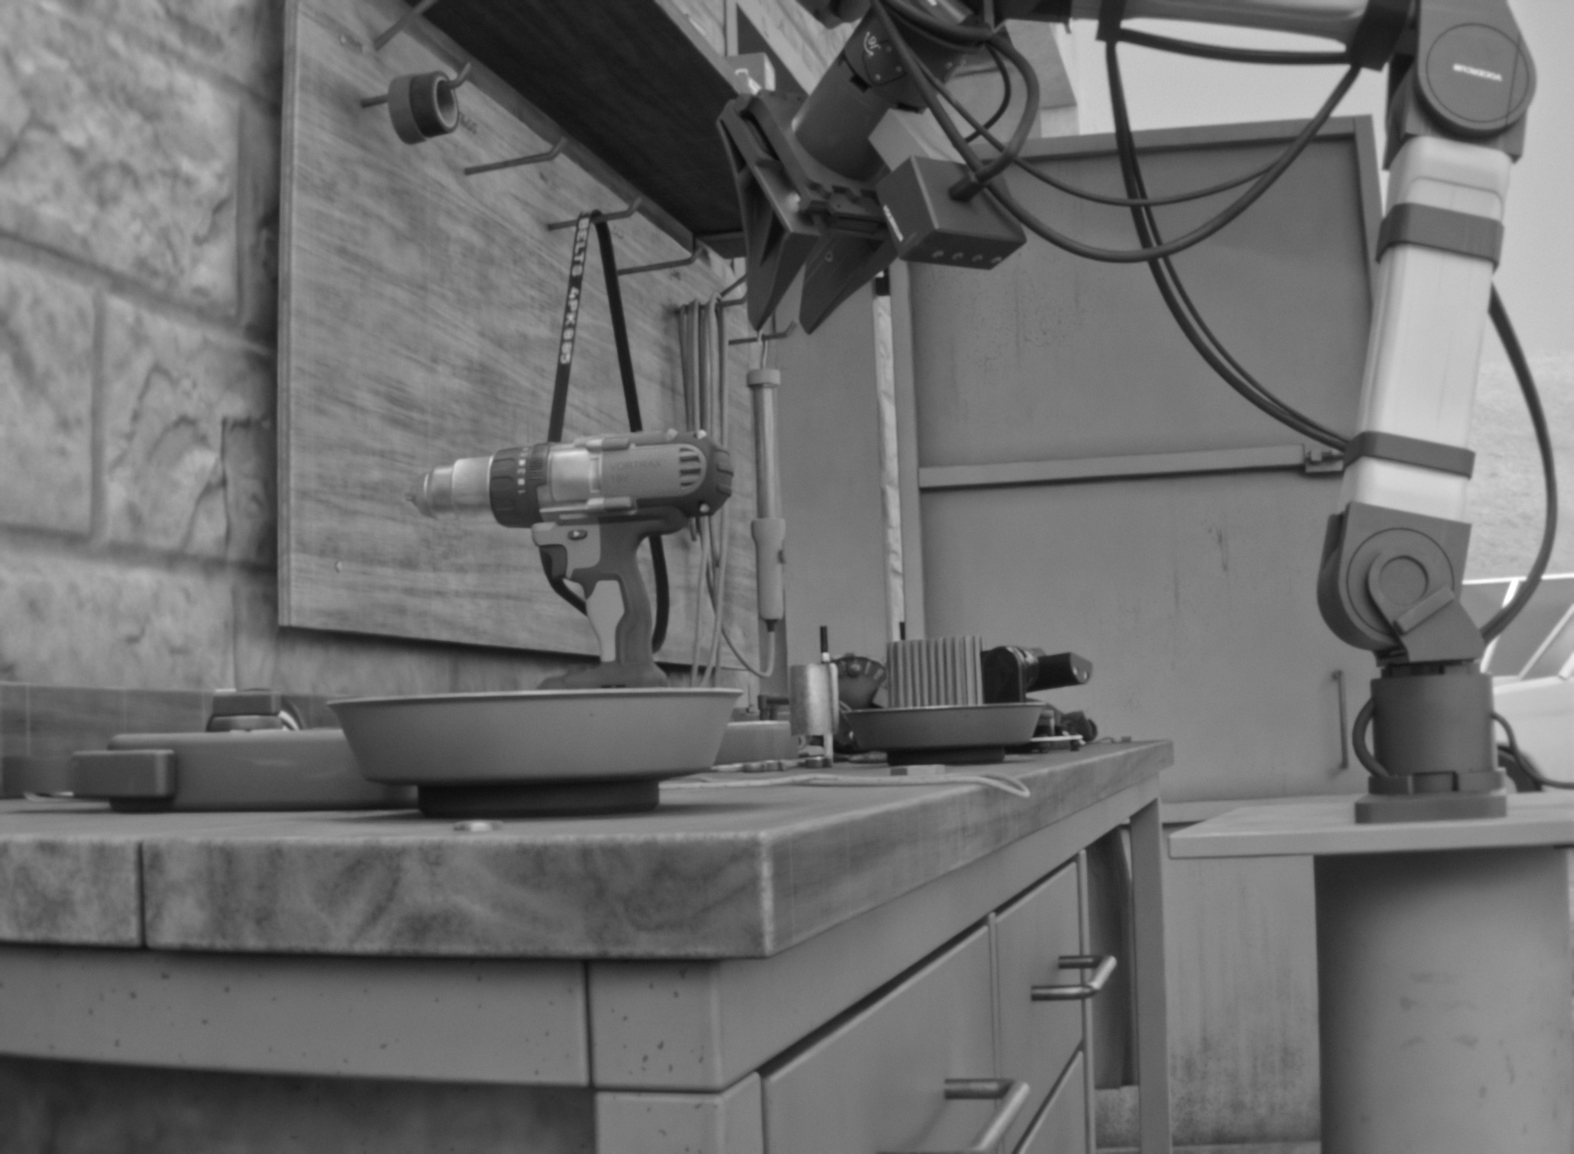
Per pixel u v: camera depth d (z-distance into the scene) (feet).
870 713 4.383
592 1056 1.681
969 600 12.138
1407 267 2.952
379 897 1.694
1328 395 11.790
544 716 1.983
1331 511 11.718
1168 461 11.848
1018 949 3.549
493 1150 1.836
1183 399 11.979
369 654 5.162
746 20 9.649
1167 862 11.717
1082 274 12.190
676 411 7.509
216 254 4.440
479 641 5.493
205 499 4.365
